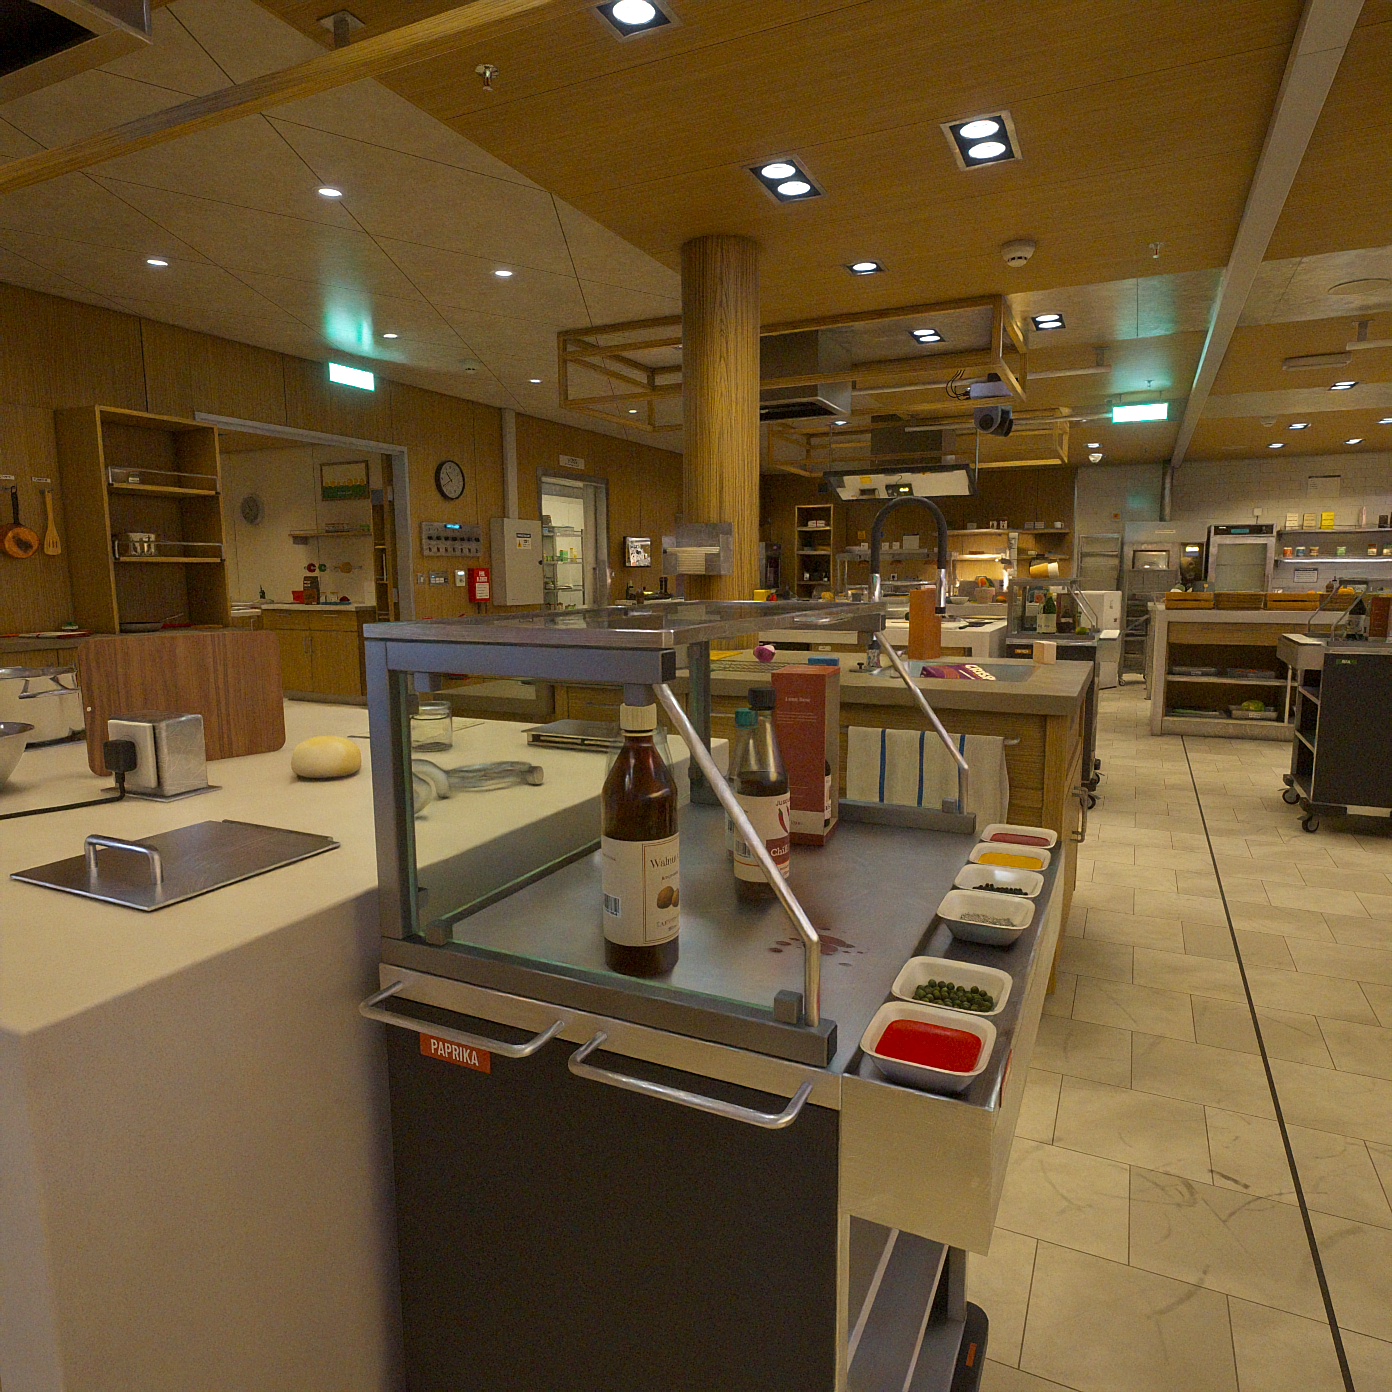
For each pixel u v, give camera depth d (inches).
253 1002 28.90
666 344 192.91
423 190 128.07
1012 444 358.65
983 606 295.37
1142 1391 52.76
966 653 174.99
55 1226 23.78
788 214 126.34
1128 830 166.23
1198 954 112.56
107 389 185.01
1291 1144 75.32
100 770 51.48
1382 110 98.50
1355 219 129.23
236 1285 28.88
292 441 340.21
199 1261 27.64
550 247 150.78
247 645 56.97
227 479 371.43
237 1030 28.42
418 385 260.98
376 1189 34.22
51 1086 23.51
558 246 150.34
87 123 108.56
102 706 51.31
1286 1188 69.98
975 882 39.80
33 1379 24.70
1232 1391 52.73
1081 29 83.45
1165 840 159.97
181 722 46.65
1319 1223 66.22
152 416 179.84
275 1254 30.18
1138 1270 61.87
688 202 122.05
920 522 473.33
